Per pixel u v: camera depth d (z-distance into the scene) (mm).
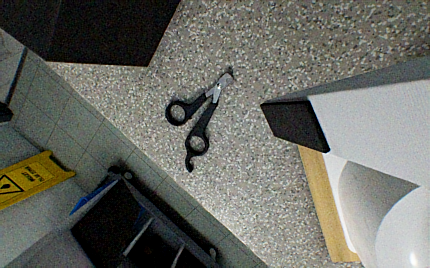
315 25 186
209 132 242
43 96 1456
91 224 51
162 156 268
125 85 253
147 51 217
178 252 1217
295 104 54
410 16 169
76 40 135
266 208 251
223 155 246
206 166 256
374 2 172
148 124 260
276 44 199
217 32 209
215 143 244
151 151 270
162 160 270
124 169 1457
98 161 1498
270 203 248
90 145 1475
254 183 246
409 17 170
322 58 192
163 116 251
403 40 175
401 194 127
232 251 1419
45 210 1363
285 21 191
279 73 205
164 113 250
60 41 126
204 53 218
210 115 229
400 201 126
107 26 150
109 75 255
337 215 216
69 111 1436
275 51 201
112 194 66
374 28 177
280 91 210
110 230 56
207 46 215
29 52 1378
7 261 1104
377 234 135
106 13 142
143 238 1396
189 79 230
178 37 220
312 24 187
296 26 190
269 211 251
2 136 1528
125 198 72
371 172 158
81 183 1607
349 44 184
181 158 262
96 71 258
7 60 1442
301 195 235
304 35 191
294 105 54
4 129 1573
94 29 142
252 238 269
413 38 173
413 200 124
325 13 182
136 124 265
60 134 1518
